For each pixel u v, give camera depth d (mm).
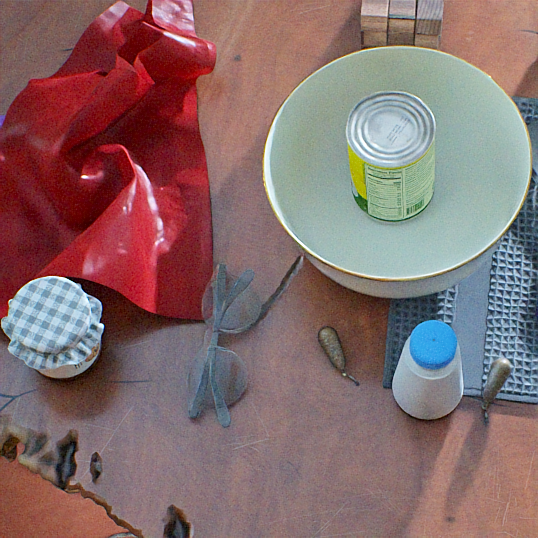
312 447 1305
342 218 1372
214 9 1471
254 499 1287
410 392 1276
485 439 1311
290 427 1311
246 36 1460
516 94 1440
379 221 1364
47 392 1319
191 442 1305
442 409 1299
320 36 1461
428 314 1351
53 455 1300
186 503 1284
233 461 1299
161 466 1296
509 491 1293
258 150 1413
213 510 1282
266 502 1286
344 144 1387
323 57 1452
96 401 1317
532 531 1281
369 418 1316
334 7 1474
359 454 1303
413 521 1282
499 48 1459
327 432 1310
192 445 1304
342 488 1292
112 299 1354
